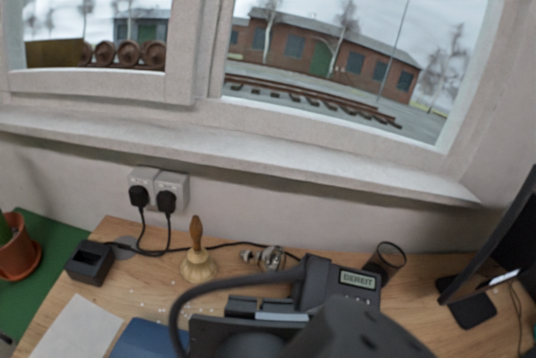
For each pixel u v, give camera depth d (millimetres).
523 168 483
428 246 643
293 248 554
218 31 372
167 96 385
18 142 397
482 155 456
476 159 463
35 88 338
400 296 463
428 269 556
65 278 315
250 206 520
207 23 362
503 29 312
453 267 573
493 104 395
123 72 352
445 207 549
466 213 570
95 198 503
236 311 146
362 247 617
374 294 394
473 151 458
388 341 56
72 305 279
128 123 388
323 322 56
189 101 394
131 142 330
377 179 395
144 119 420
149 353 226
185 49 341
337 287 401
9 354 402
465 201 422
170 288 384
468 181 501
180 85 376
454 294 318
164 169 458
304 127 459
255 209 526
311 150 447
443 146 514
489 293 479
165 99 388
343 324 56
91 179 470
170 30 321
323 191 502
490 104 404
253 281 64
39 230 489
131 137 340
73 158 436
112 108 416
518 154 455
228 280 67
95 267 325
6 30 254
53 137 313
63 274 319
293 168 365
